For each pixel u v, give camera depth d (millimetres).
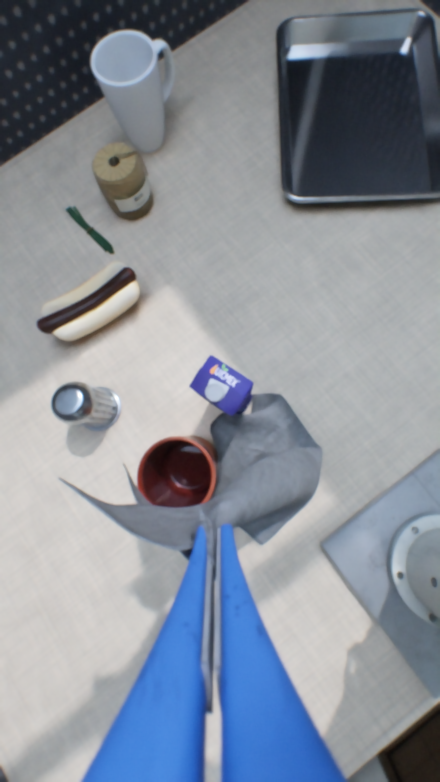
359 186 448
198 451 396
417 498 370
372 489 384
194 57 501
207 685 55
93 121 492
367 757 341
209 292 437
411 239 433
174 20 472
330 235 440
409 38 483
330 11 501
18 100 436
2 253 464
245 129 475
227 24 508
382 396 401
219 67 496
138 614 376
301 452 303
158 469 365
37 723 364
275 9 508
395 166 450
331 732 347
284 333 421
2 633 381
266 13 507
